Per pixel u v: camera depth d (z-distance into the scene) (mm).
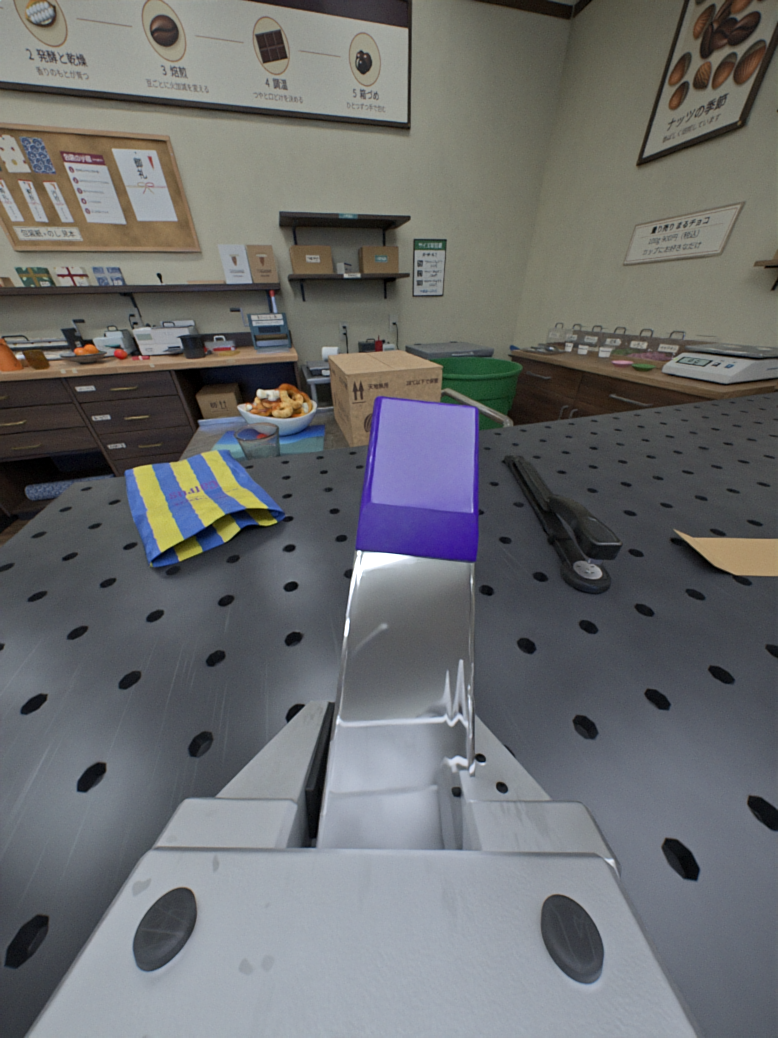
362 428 731
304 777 71
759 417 585
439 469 88
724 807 145
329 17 1629
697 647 210
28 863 135
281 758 76
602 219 1925
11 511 1931
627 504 355
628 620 229
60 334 1995
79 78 1521
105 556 302
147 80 1578
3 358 1584
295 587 273
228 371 2335
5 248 1747
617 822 142
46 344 1886
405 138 1958
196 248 1946
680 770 157
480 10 1767
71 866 134
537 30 1869
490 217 2303
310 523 339
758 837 137
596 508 350
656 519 330
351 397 685
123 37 1496
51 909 125
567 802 61
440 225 2245
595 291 2048
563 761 161
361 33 1686
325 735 84
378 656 78
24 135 1565
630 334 1891
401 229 2195
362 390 684
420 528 85
